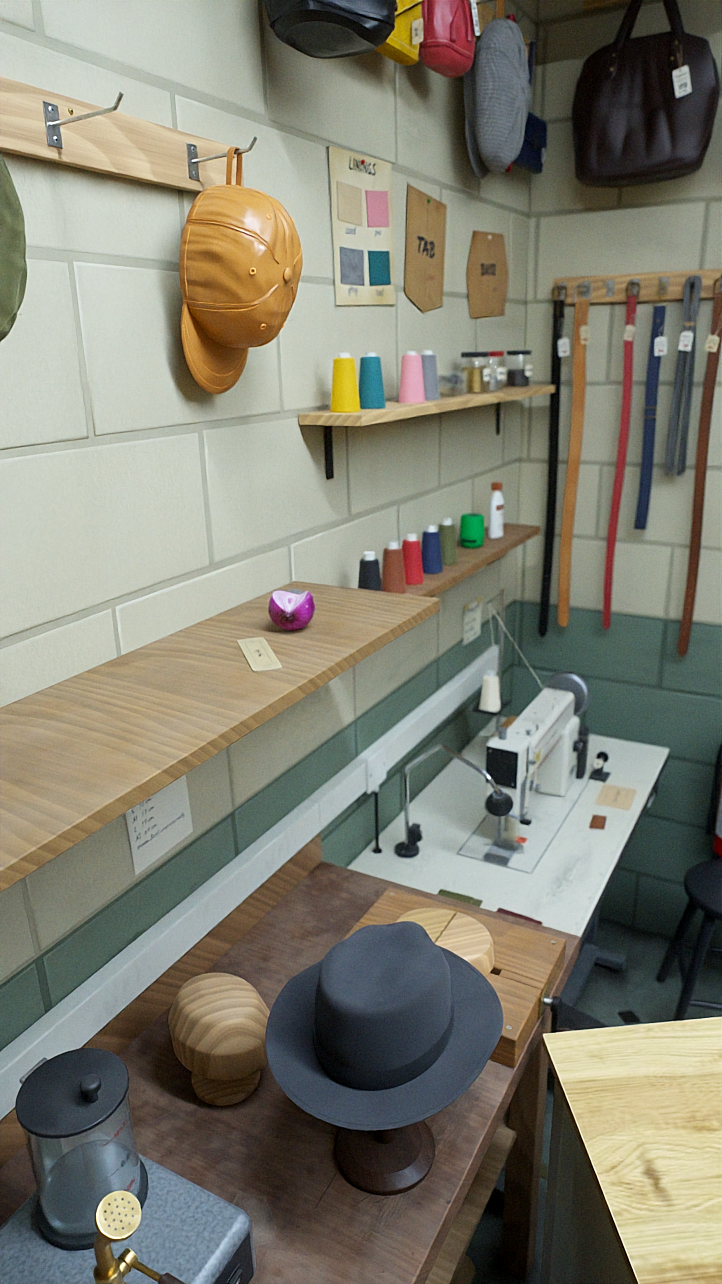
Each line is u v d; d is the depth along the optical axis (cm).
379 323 174.7
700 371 230.6
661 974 268.7
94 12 103.0
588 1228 129.6
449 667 236.9
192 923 143.0
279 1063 102.8
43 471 106.7
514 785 193.0
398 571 178.1
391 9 123.7
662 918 289.3
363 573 169.3
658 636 259.4
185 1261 91.1
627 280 230.3
